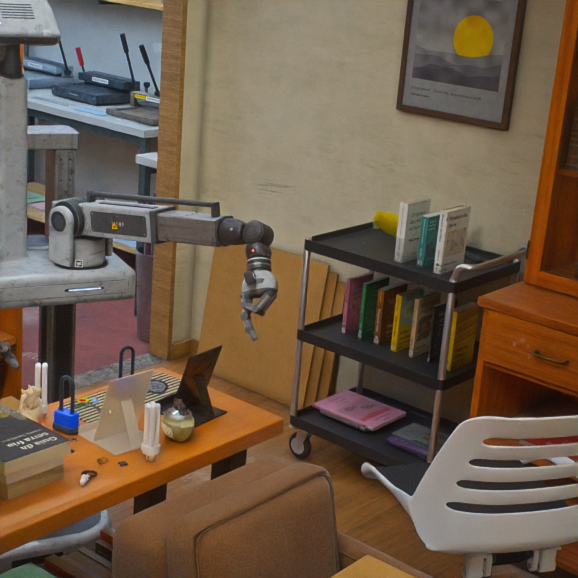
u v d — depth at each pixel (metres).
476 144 4.191
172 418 2.606
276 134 4.786
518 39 3.987
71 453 2.538
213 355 2.756
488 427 2.655
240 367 5.029
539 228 3.740
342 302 4.701
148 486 2.479
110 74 6.663
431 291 4.433
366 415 4.371
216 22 4.885
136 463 2.515
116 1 6.344
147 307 5.408
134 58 6.712
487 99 4.107
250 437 2.711
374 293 4.261
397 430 4.287
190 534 2.267
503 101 4.069
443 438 4.253
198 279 5.239
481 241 4.251
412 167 4.385
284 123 4.748
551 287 3.751
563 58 3.584
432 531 2.821
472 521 2.791
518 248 4.159
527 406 4.024
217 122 4.986
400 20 4.302
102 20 6.824
